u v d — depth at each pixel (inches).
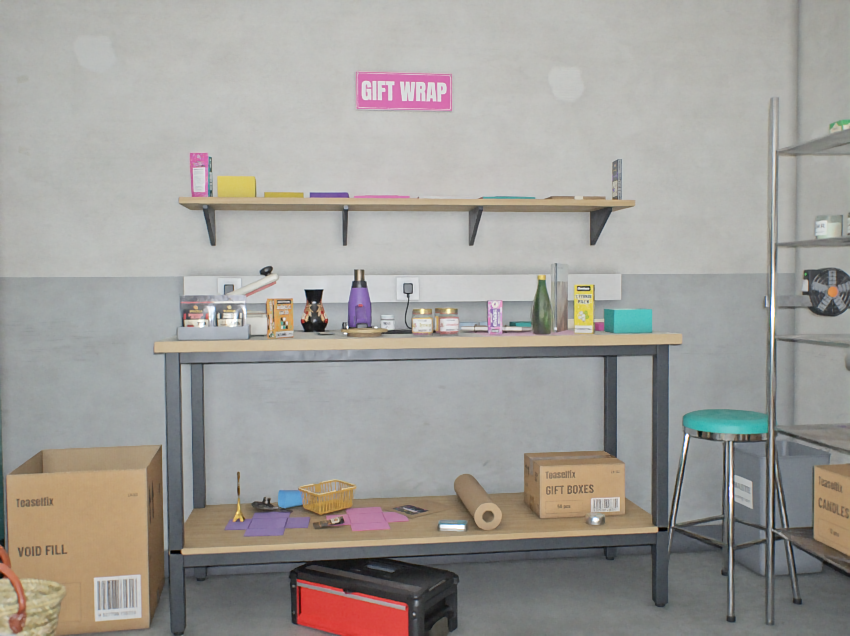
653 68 124.41
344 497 120.89
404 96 119.48
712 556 125.44
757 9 126.16
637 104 124.31
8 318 113.95
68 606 98.35
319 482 120.34
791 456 115.44
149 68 115.08
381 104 119.10
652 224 125.33
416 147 120.28
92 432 115.97
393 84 119.21
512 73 121.68
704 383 127.39
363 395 120.68
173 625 97.75
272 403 119.03
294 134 117.97
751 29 126.16
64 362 115.13
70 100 113.90
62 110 113.81
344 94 118.66
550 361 124.10
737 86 126.23
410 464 121.96
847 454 116.30
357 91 118.59
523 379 123.67
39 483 97.18
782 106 127.29
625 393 125.81
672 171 125.42
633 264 125.19
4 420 114.40
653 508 106.05
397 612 93.87
